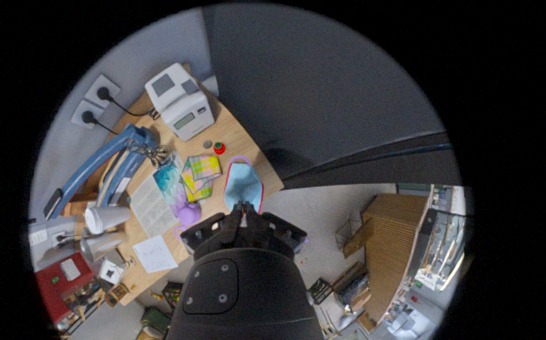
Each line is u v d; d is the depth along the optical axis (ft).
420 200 1.610
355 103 0.208
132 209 0.985
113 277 1.019
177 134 0.699
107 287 1.088
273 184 1.053
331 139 0.466
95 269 0.795
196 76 0.684
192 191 1.003
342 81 0.172
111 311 2.946
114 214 0.746
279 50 0.200
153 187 0.957
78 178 0.313
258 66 0.367
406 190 3.483
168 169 0.931
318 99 0.335
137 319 4.137
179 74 0.363
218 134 0.892
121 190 0.856
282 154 1.084
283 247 0.268
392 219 2.614
